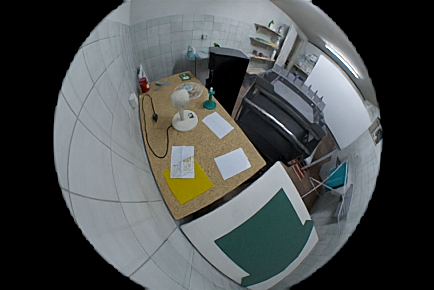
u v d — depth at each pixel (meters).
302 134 0.822
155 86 0.824
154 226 0.207
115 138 0.236
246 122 1.048
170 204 0.413
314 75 0.687
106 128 0.189
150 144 0.548
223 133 0.644
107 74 0.190
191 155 0.554
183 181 0.483
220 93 1.052
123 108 0.360
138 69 0.915
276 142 0.982
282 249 0.292
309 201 1.120
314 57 1.845
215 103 0.766
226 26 0.957
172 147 0.563
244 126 1.214
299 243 0.291
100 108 0.162
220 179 0.515
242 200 0.471
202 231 0.367
